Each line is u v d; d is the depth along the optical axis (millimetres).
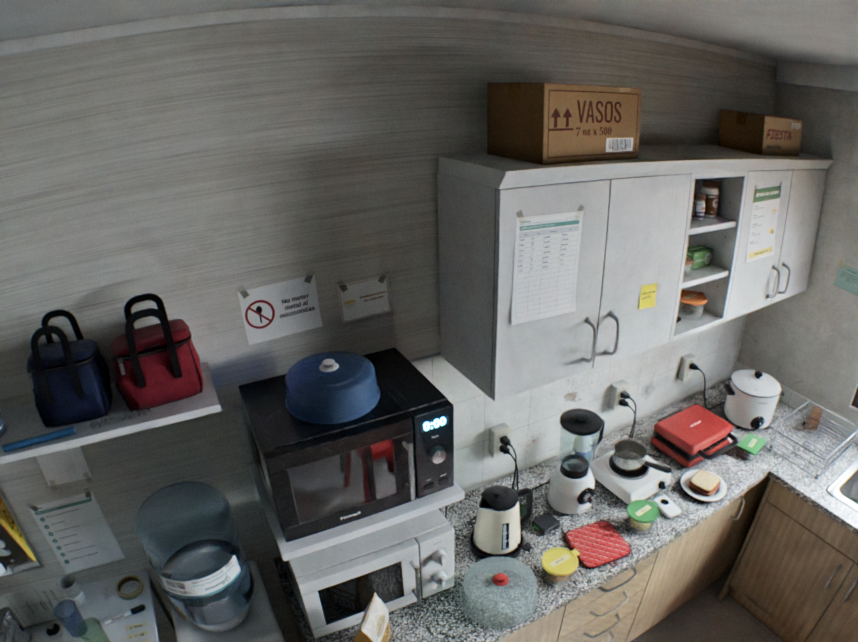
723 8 1012
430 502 1421
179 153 1180
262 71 1196
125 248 1198
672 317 1742
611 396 2221
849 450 2041
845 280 2028
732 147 1895
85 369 1089
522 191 1280
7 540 1263
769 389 2194
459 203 1429
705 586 2306
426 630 1469
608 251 1486
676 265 1655
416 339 1689
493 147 1462
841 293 2059
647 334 1707
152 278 1256
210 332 1379
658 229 1553
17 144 983
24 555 1304
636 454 2051
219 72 1150
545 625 1636
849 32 1038
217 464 1526
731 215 1771
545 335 1489
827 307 2141
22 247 1069
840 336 2101
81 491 1345
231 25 1117
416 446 1339
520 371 1495
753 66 1973
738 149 1871
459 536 1819
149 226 1208
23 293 1105
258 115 1233
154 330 1202
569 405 2135
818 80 1869
